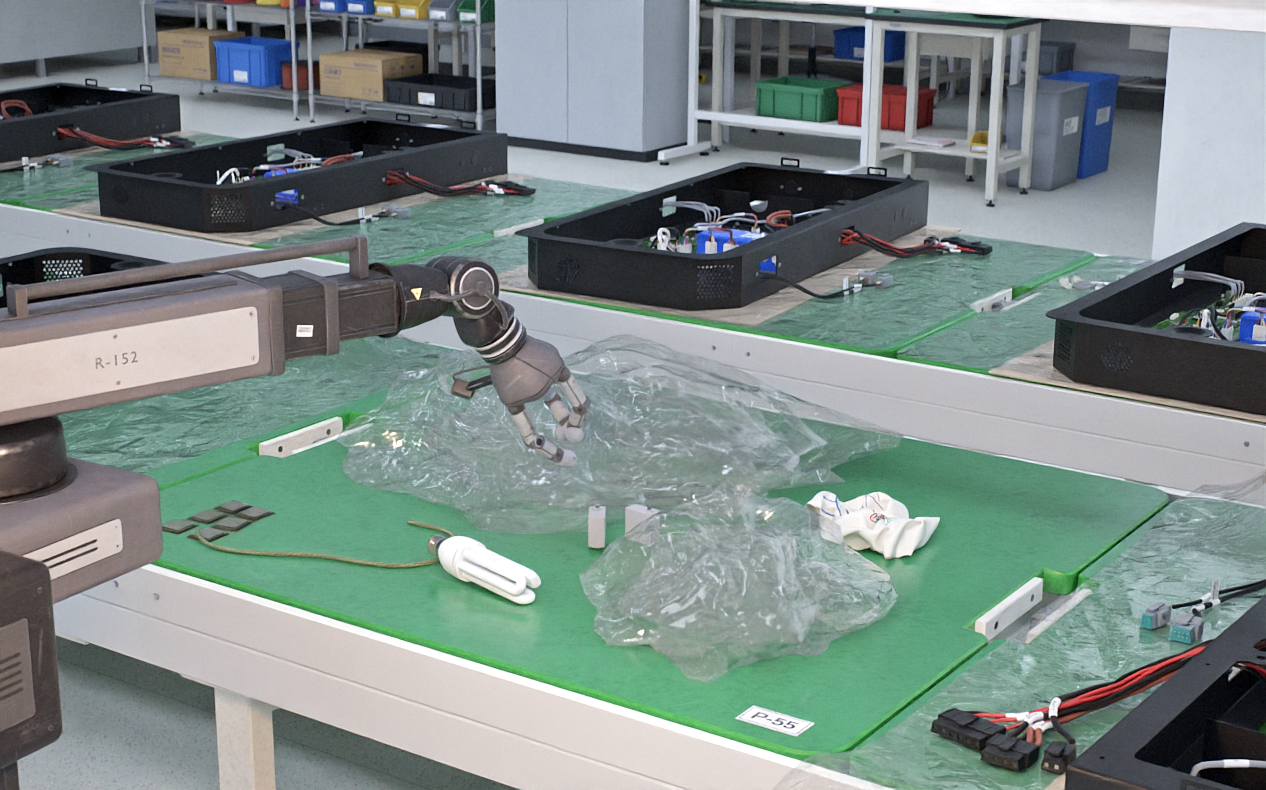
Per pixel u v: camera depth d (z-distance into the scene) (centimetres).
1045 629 221.5
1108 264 398.8
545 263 370.4
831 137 1054.3
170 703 385.2
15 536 179.8
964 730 192.8
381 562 237.3
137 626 241.3
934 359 328.9
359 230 424.5
